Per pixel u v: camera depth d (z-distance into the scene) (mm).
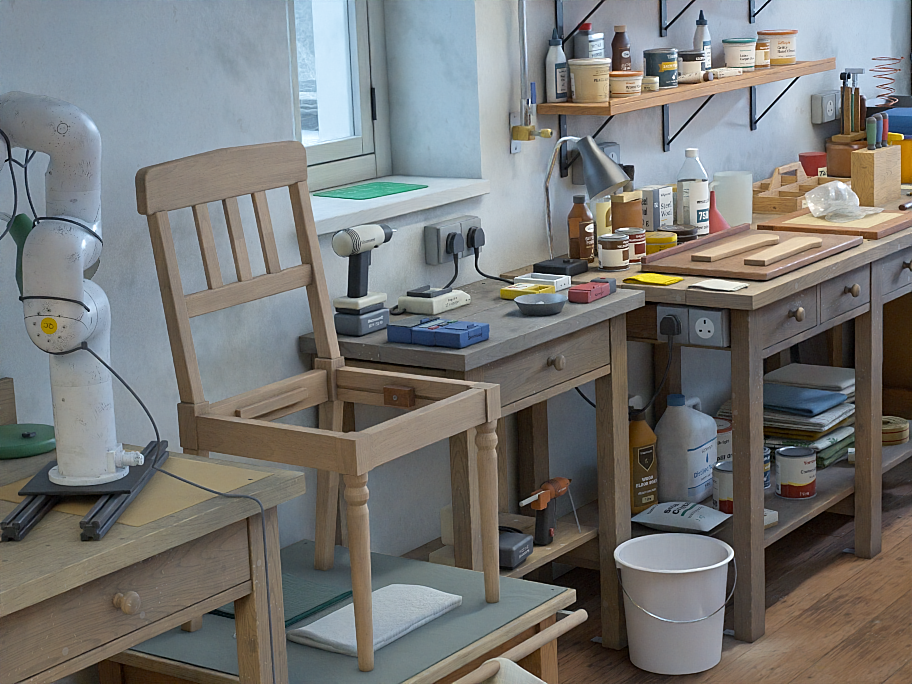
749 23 5911
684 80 5358
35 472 3306
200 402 3672
